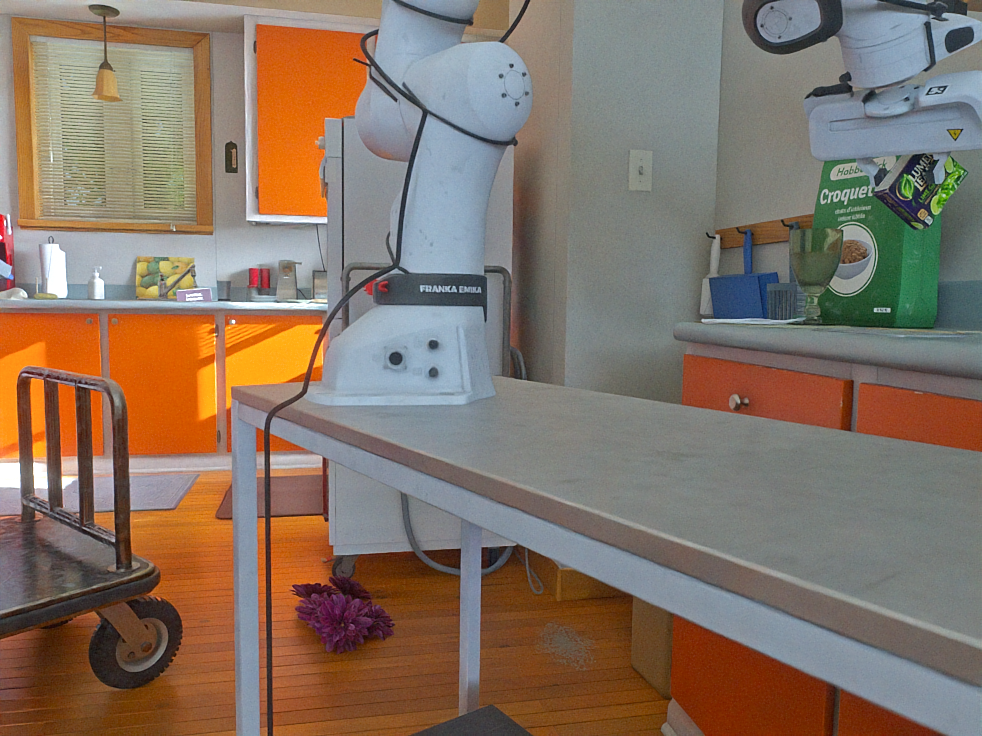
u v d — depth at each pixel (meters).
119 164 4.052
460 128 0.773
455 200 0.816
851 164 1.379
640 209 2.137
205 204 4.114
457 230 0.823
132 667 1.646
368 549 2.266
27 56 3.870
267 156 3.863
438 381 0.821
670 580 0.365
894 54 0.785
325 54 3.876
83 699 1.617
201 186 4.101
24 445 1.900
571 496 0.433
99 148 4.012
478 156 0.799
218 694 1.646
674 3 2.102
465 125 0.772
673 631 1.485
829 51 1.684
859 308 1.337
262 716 1.562
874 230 1.302
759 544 0.353
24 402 1.891
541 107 2.357
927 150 0.851
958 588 0.302
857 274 1.336
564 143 2.128
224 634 1.936
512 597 2.205
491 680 1.724
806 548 0.348
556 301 2.208
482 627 2.001
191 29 4.035
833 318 1.398
